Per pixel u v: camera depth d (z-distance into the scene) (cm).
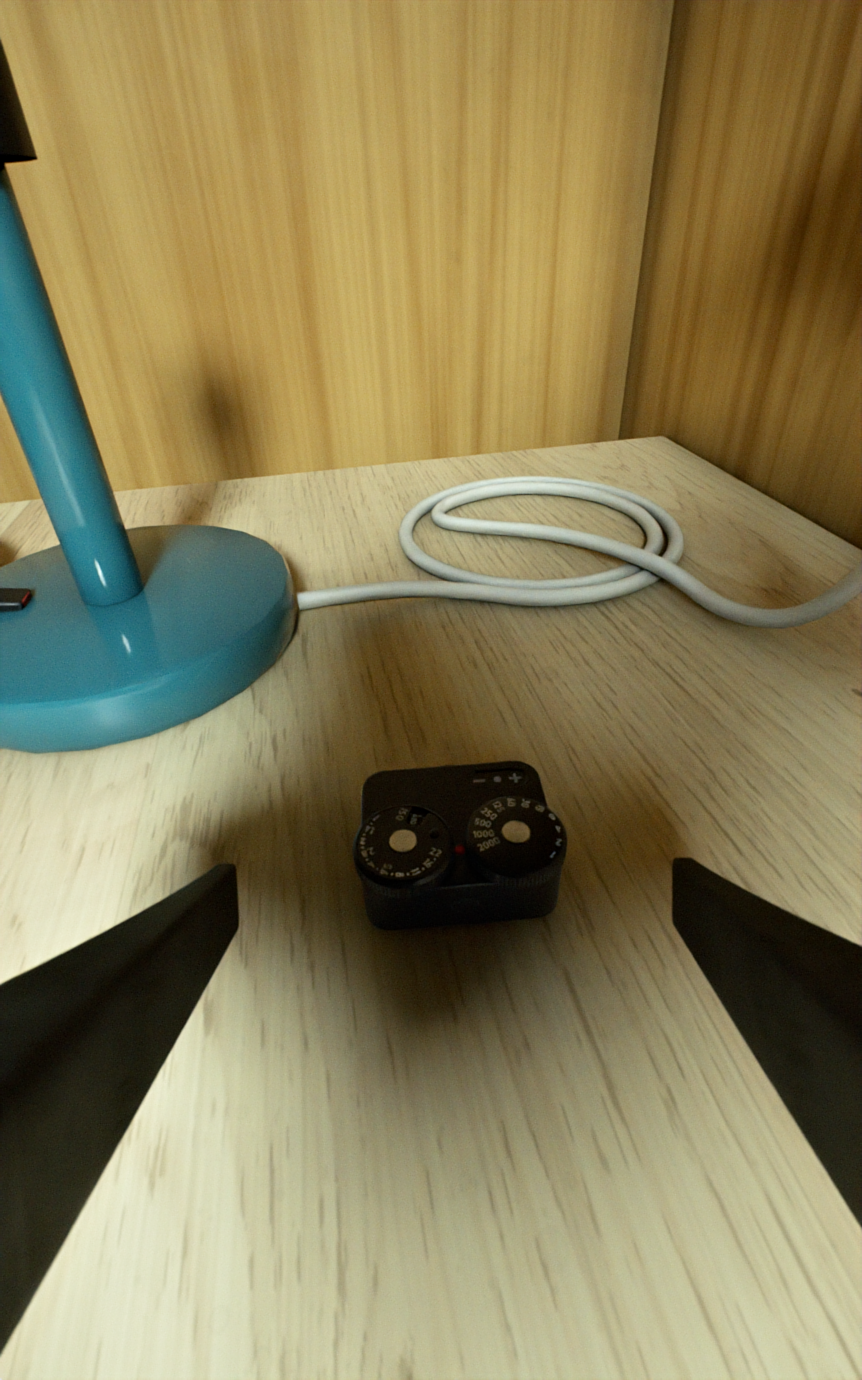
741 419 36.1
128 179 36.6
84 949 8.6
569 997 13.1
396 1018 12.9
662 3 36.8
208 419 44.4
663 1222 10.2
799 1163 10.7
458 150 38.8
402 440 47.8
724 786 17.6
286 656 23.7
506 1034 12.6
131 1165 11.1
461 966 13.8
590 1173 10.7
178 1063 12.4
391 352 44.3
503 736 19.7
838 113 27.3
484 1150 11.1
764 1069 8.5
